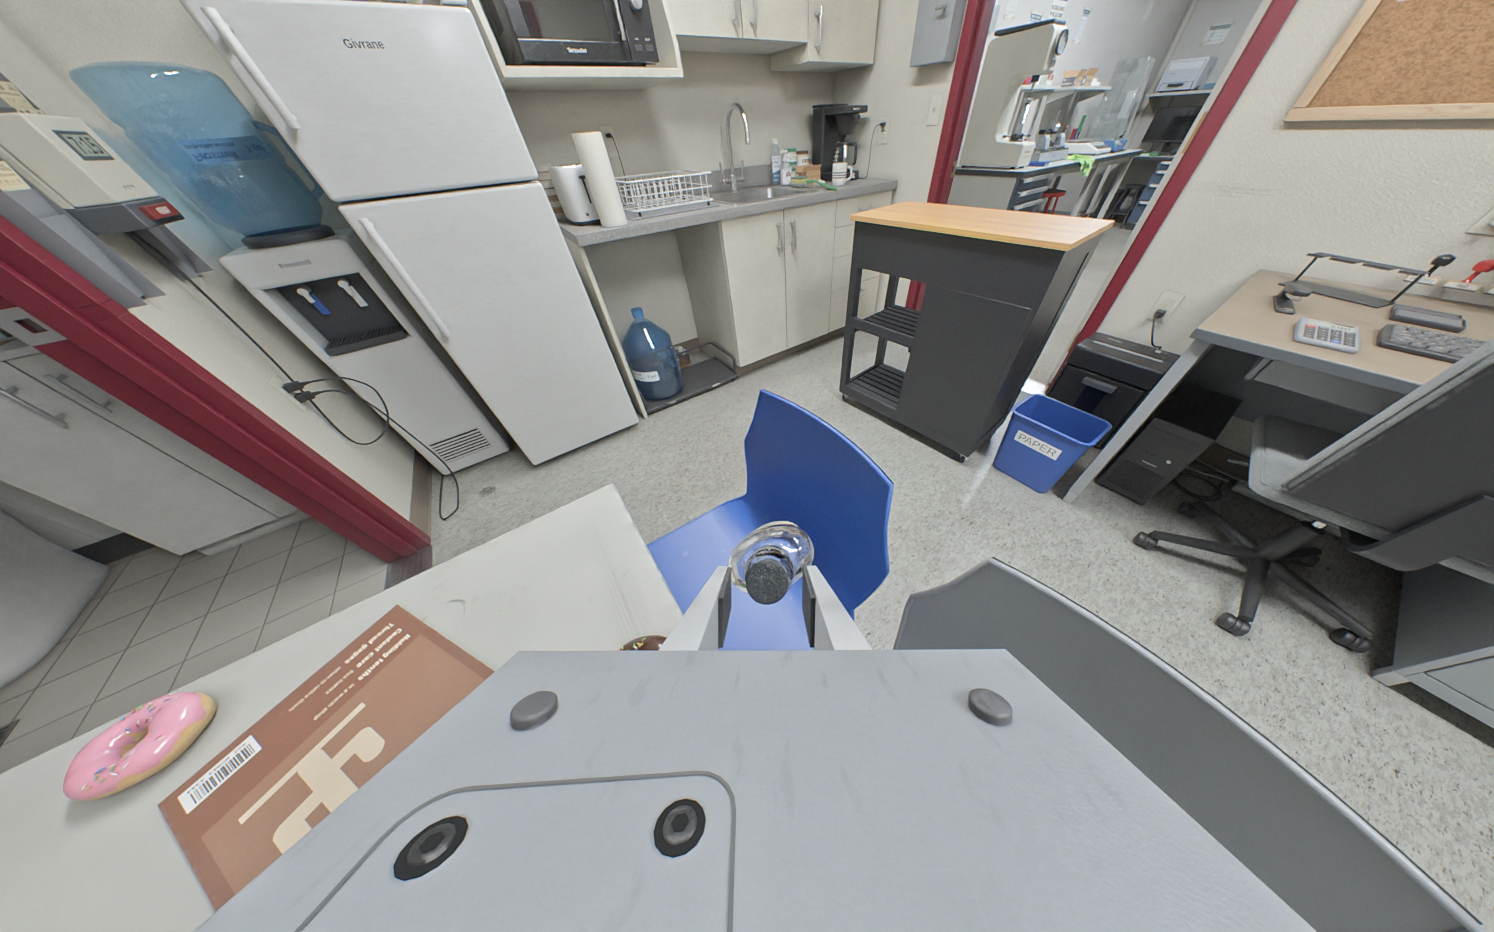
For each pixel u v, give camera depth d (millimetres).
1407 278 962
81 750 329
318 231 1161
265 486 1052
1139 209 4351
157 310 869
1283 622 1059
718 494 1552
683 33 1383
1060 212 3748
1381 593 1104
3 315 689
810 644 137
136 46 969
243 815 312
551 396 1563
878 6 1753
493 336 1322
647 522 1460
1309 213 1078
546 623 428
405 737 348
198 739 360
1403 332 793
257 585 1342
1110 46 3403
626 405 1802
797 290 2096
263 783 328
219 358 967
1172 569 1198
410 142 971
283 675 401
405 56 892
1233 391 1338
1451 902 209
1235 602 1108
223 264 1039
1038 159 2797
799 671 63
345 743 347
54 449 1073
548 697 53
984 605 428
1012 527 1352
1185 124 4057
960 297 1240
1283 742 862
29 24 880
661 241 2037
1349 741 856
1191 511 1321
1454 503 660
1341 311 933
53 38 905
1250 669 976
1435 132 884
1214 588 1144
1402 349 770
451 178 1051
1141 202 4290
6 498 1237
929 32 1573
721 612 135
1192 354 943
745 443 789
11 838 312
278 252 1085
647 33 1260
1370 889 237
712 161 1964
